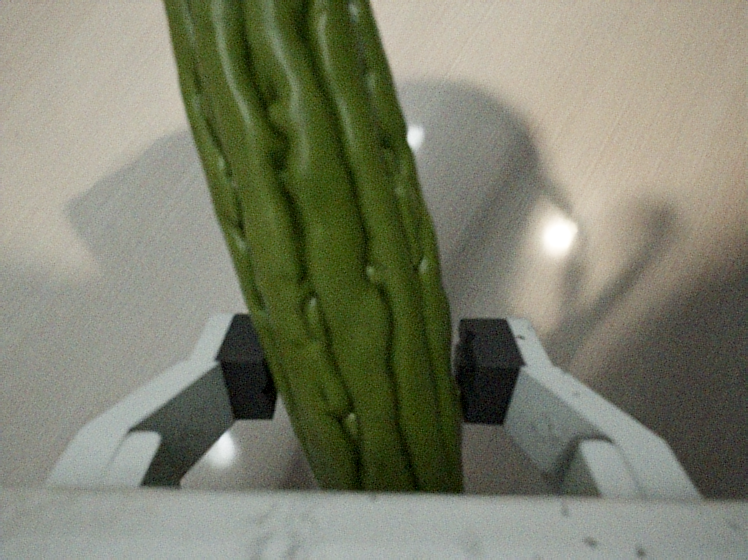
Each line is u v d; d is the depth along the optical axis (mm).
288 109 57
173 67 226
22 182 214
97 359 197
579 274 204
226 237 70
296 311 67
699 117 221
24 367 196
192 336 199
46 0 235
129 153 217
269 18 55
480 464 188
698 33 230
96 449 65
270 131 59
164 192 213
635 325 200
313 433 78
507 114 221
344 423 76
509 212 210
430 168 215
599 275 204
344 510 50
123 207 211
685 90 224
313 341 69
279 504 51
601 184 213
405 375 72
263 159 59
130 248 207
